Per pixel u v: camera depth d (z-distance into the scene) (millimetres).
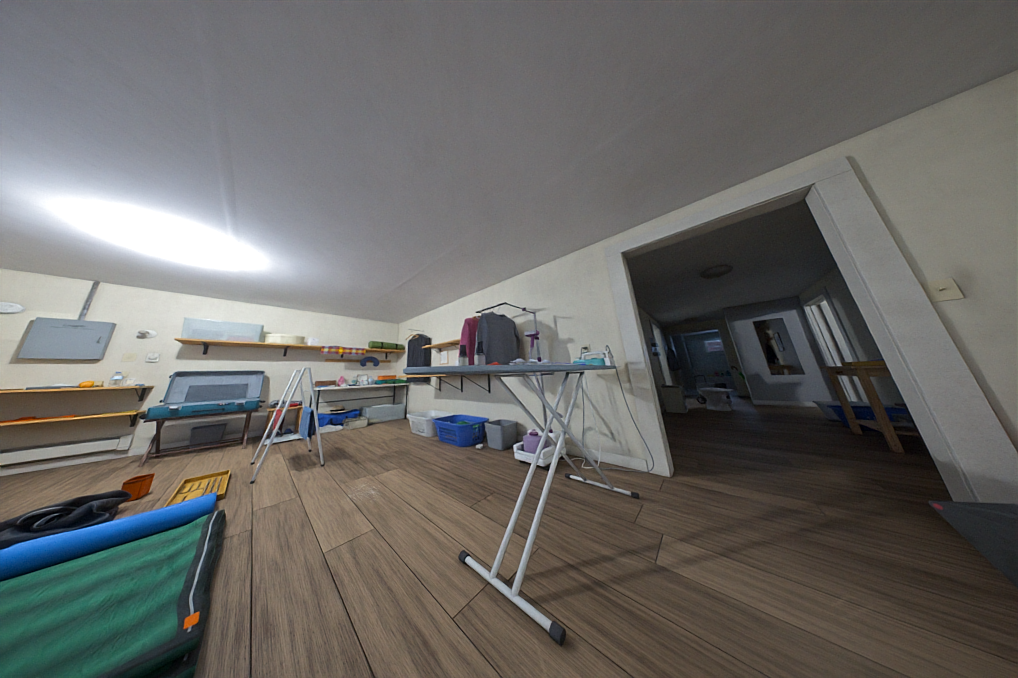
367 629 582
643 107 918
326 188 1246
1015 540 280
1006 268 806
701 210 1427
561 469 1496
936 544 780
